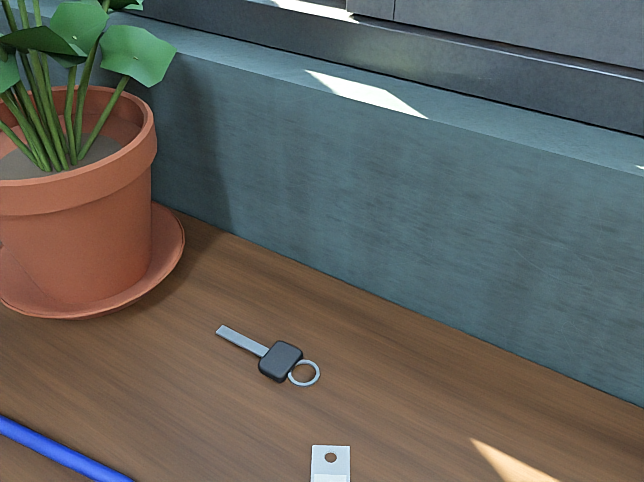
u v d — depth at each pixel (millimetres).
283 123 382
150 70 353
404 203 364
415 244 379
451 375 362
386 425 334
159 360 371
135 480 307
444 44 331
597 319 333
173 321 398
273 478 308
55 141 349
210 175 458
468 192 332
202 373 363
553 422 335
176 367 366
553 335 358
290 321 398
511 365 368
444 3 325
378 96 342
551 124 315
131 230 384
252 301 413
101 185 332
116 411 340
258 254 455
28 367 366
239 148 421
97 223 354
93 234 358
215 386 355
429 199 351
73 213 339
